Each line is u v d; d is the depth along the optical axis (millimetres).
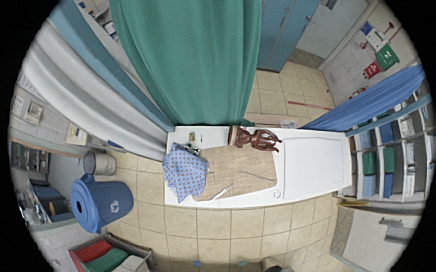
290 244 1185
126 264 638
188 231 1227
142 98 253
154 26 122
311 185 459
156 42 150
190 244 1180
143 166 1393
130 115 294
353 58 1014
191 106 397
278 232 1241
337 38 1031
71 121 113
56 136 540
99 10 479
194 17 106
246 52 193
